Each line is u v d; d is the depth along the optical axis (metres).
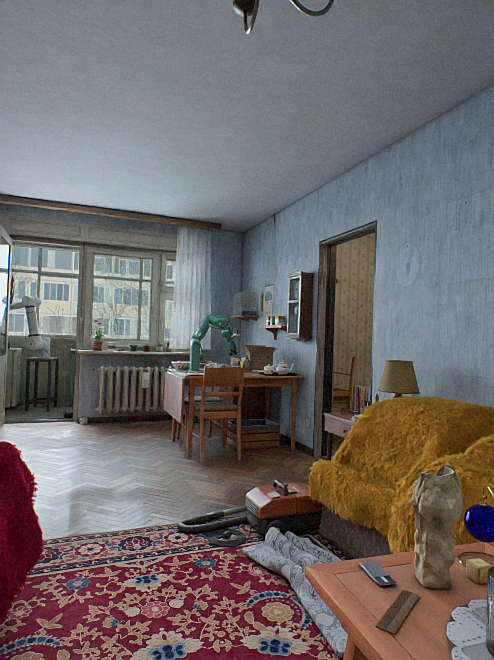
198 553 2.247
